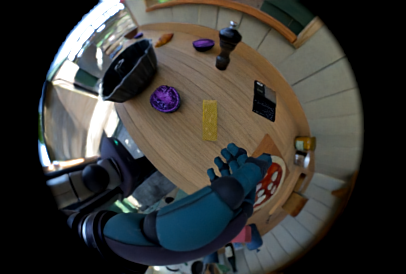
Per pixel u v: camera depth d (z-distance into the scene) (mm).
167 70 200
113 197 128
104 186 94
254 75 202
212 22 120
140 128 194
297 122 190
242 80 201
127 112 197
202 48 175
